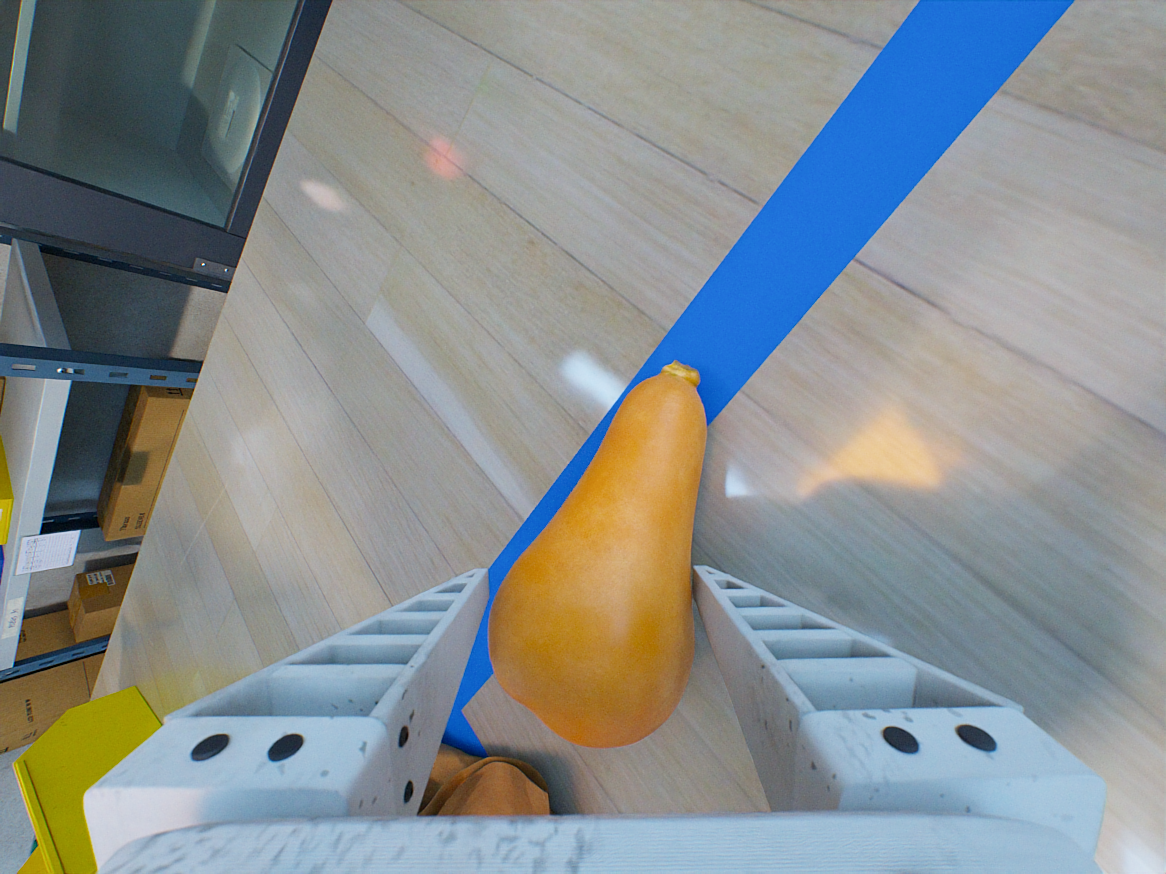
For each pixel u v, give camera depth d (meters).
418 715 0.082
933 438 0.126
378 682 0.081
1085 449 0.111
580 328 0.187
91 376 0.699
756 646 0.089
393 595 0.249
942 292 0.126
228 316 0.361
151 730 0.423
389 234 0.254
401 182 0.249
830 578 0.139
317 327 0.292
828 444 0.140
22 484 0.751
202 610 0.383
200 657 0.385
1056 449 0.113
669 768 0.166
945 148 0.125
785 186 0.147
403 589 0.245
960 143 0.124
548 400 0.196
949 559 0.124
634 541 0.124
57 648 1.303
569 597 0.118
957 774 0.058
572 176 0.190
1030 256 0.116
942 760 0.060
